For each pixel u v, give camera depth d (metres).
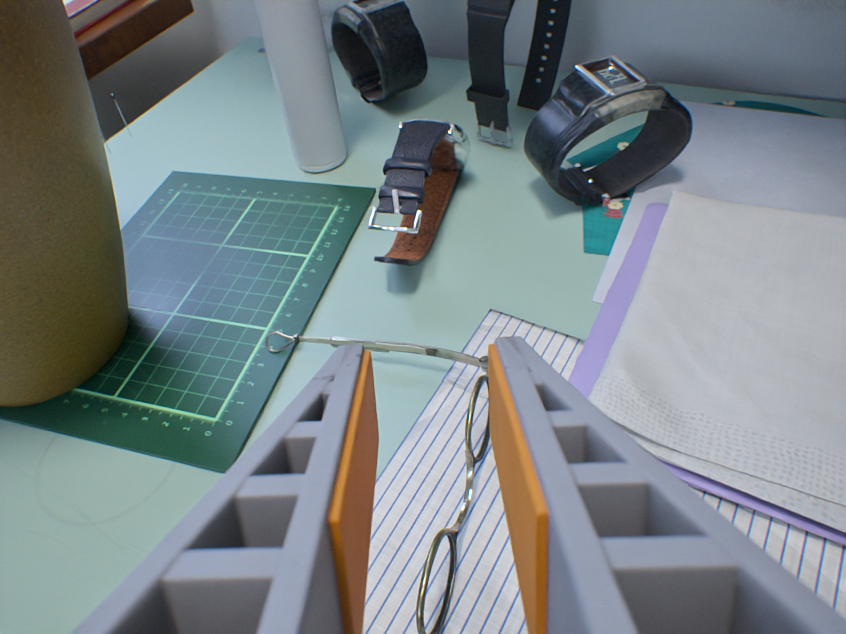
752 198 0.313
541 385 0.080
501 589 0.202
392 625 0.199
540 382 0.080
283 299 0.302
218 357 0.282
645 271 0.268
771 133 0.347
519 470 0.067
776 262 0.270
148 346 0.292
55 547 0.232
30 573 0.226
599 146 0.360
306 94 0.342
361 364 0.092
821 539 0.200
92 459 0.257
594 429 0.068
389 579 0.208
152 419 0.263
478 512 0.220
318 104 0.348
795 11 0.359
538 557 0.058
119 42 0.485
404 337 0.281
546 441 0.066
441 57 0.485
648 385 0.231
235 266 0.324
